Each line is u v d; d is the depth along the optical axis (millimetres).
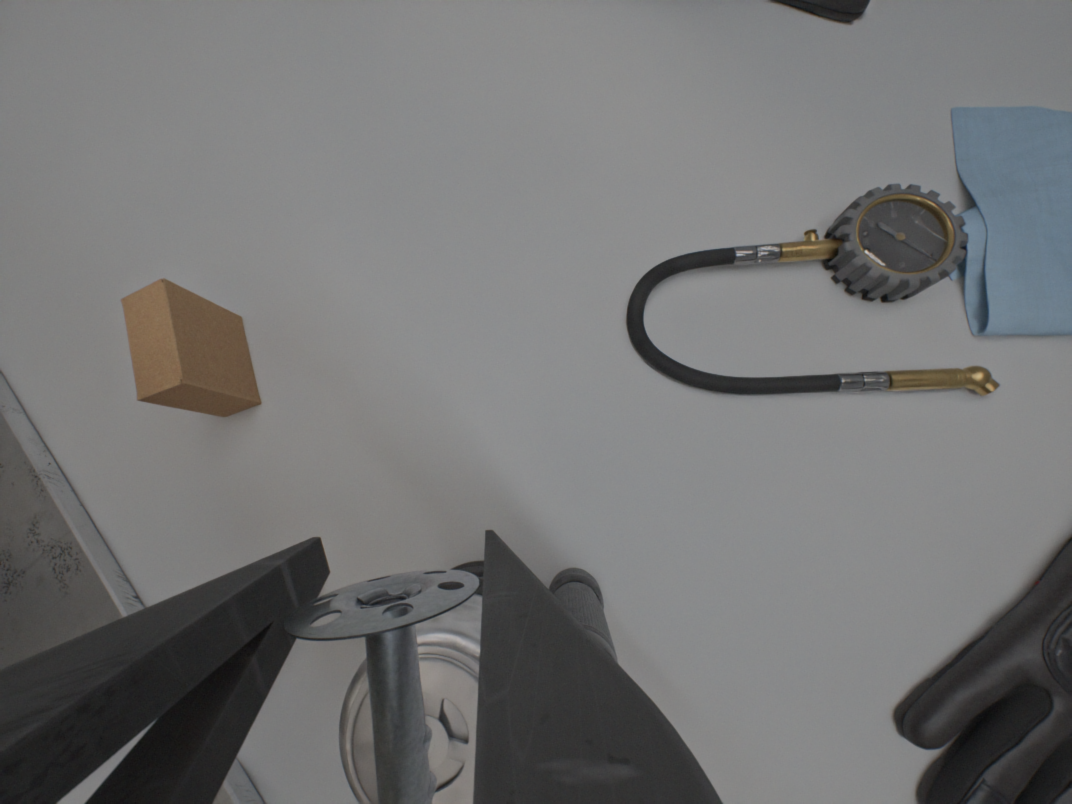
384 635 81
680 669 271
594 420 306
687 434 299
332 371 331
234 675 75
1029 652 237
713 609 276
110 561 311
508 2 386
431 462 310
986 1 345
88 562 301
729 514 287
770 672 267
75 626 293
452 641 180
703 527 286
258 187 370
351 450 317
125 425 337
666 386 307
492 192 349
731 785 257
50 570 302
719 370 306
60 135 400
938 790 237
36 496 314
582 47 369
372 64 385
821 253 298
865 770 253
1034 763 229
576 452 303
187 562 311
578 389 312
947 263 276
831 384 286
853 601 270
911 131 329
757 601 275
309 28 400
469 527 299
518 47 375
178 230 368
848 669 264
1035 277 287
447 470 308
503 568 77
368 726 171
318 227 357
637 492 294
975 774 233
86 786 288
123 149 390
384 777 79
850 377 285
